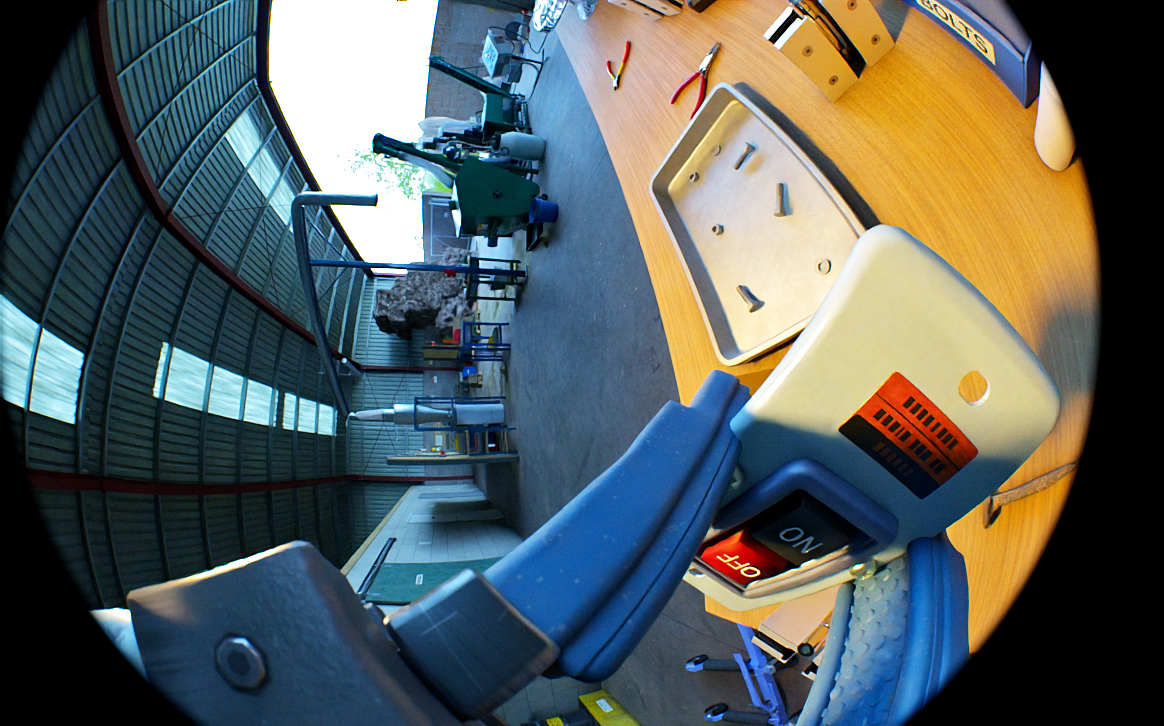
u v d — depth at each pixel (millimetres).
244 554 3515
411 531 4476
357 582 2174
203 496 3057
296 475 6658
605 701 1273
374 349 12668
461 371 13248
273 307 6433
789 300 252
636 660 1282
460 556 3399
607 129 617
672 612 1179
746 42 255
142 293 2479
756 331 289
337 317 11069
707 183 357
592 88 687
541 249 3911
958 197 87
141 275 2382
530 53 5488
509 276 4805
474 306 11324
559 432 3050
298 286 8294
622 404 2009
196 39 1779
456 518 5486
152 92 1447
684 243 381
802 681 336
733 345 313
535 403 3871
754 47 246
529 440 4070
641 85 485
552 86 3821
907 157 123
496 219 3681
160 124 1995
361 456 10467
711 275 356
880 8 85
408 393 12387
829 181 183
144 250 2467
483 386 8708
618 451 1998
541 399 3648
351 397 11443
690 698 737
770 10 205
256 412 5700
